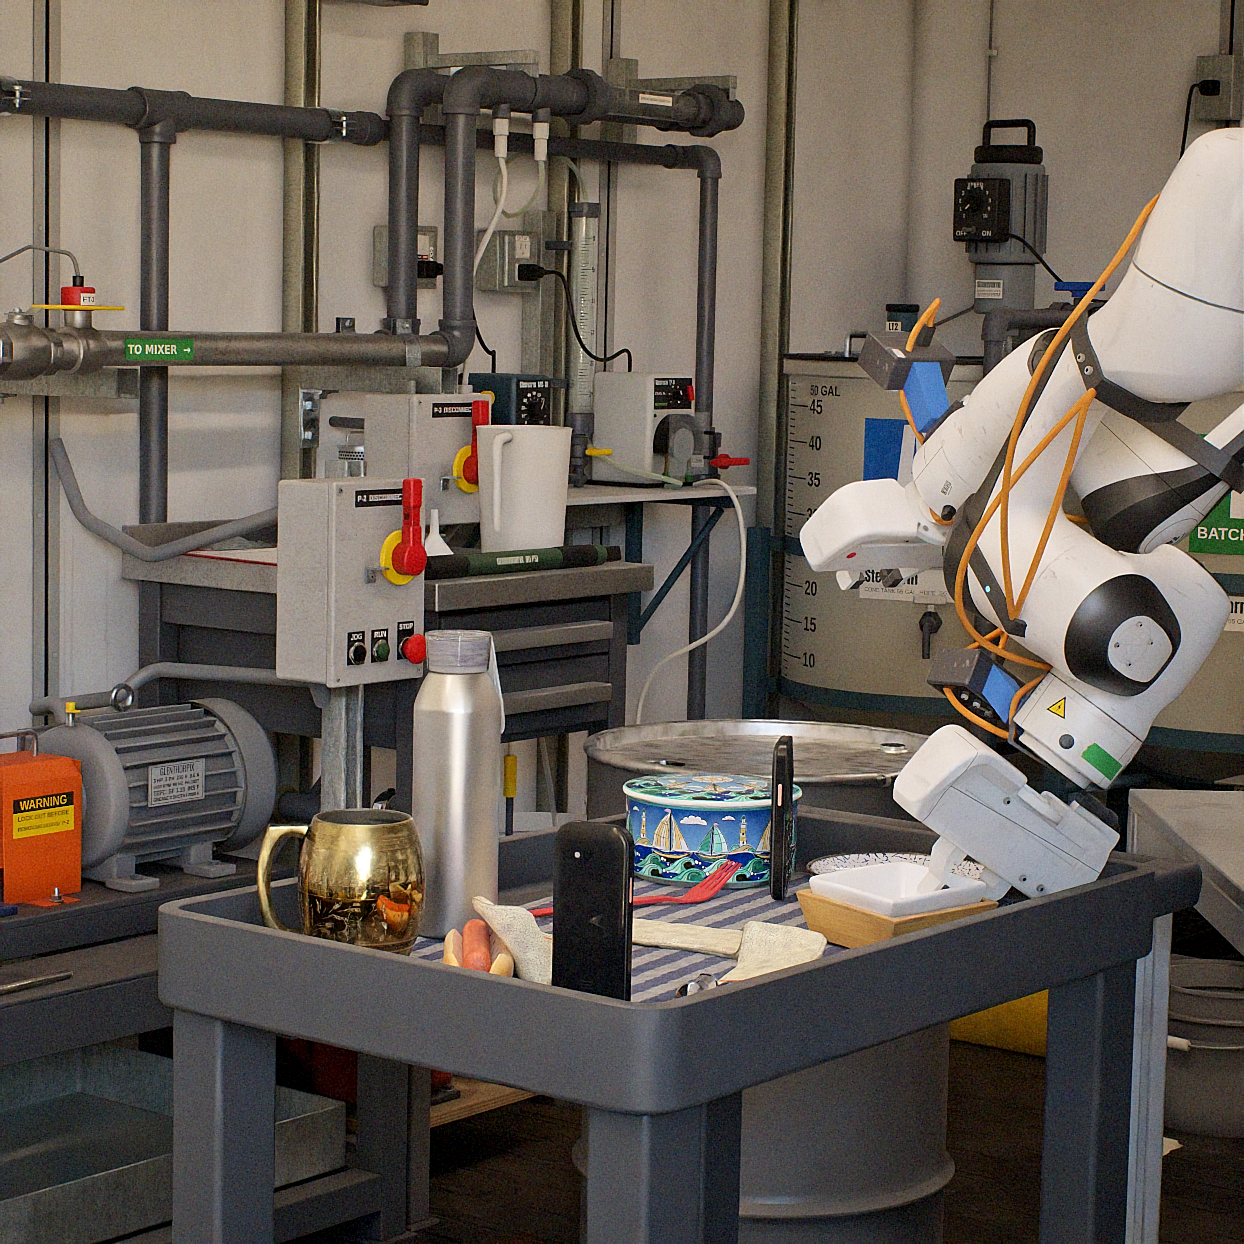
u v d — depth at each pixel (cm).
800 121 579.0
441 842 218.1
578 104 483.3
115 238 441.7
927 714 534.7
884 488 243.0
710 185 532.3
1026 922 215.8
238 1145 209.2
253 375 466.7
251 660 424.4
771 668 582.9
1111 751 220.2
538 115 478.4
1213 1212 422.4
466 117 462.4
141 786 385.8
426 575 397.5
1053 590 213.4
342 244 480.2
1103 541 237.5
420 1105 405.9
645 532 550.4
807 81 579.7
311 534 379.0
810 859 252.8
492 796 219.2
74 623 441.5
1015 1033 511.4
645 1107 182.4
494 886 220.5
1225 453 232.4
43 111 417.2
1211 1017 458.5
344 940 206.1
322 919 206.3
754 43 564.8
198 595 424.4
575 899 195.7
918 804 217.6
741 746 376.6
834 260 592.2
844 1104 347.9
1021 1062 505.4
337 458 483.4
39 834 376.1
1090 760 219.8
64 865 379.9
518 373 517.8
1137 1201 285.3
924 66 607.6
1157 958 282.1
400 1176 400.8
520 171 513.7
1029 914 216.1
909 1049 352.7
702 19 551.3
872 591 536.9
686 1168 187.1
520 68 474.3
